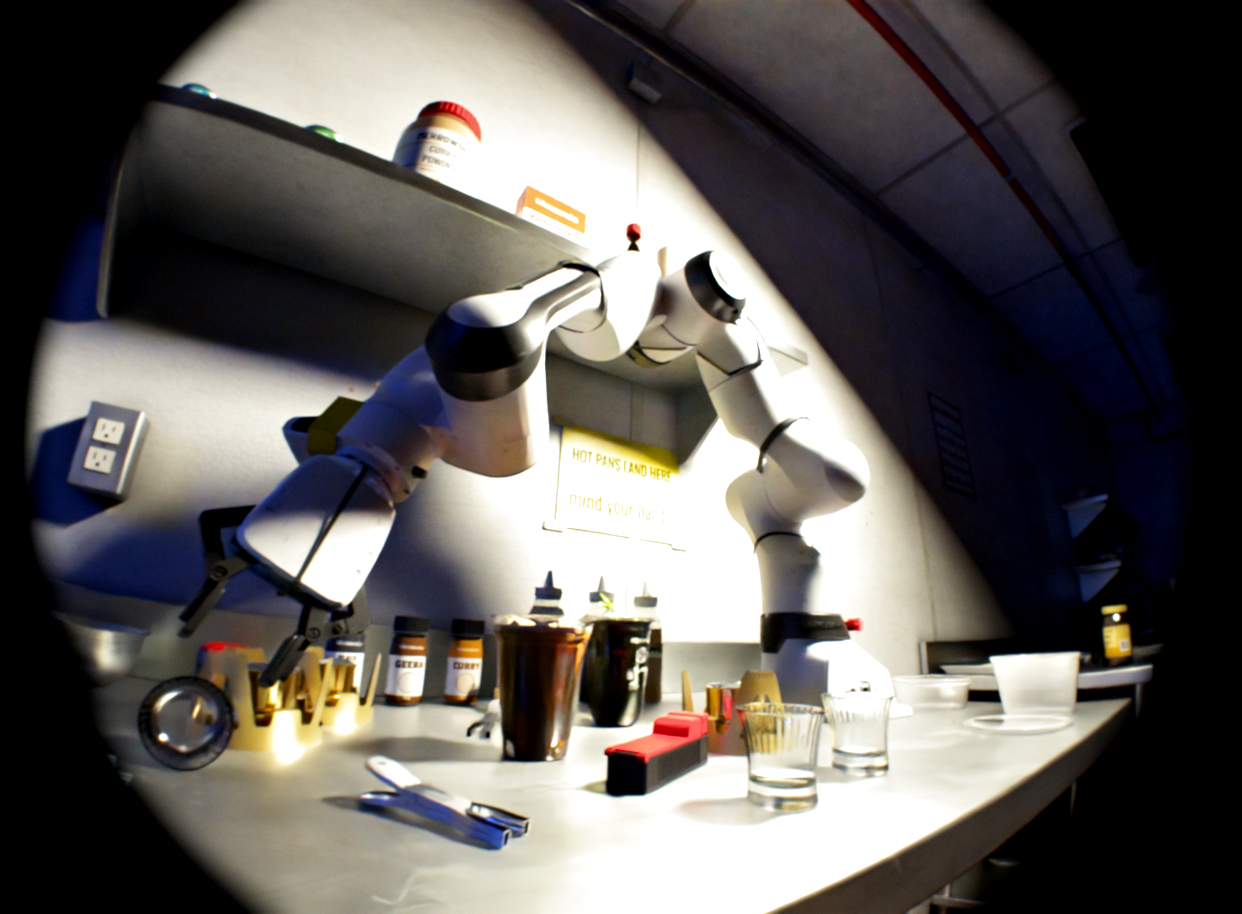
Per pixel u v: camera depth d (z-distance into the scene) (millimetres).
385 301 886
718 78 1748
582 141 1290
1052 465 2899
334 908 151
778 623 699
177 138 549
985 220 2266
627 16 1552
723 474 1235
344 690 506
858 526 1492
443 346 405
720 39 1615
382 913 154
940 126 1836
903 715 654
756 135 1842
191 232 715
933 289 2442
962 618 1722
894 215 2300
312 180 636
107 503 590
